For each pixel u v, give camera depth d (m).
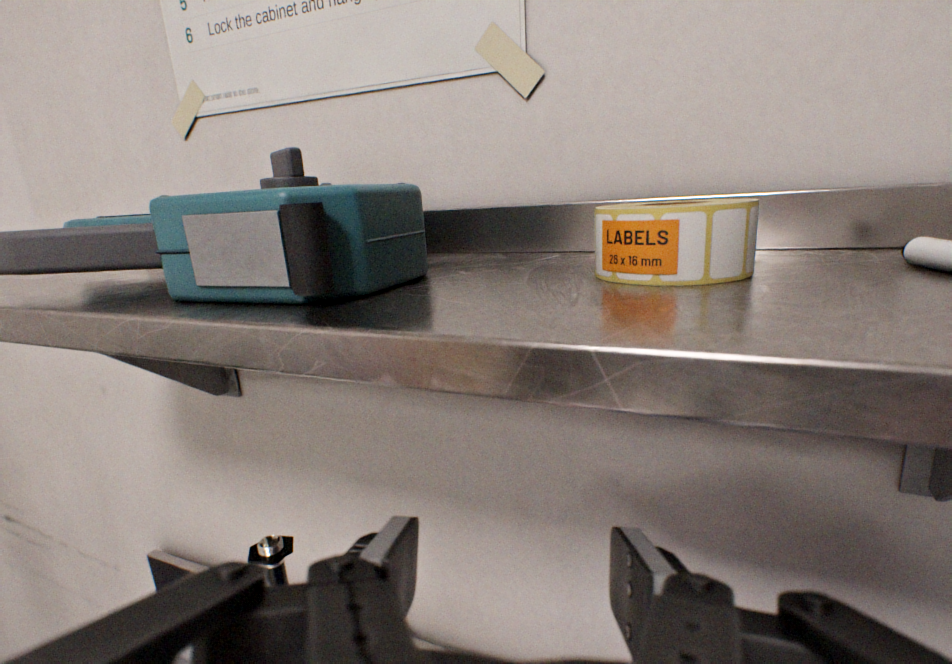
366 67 0.356
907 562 0.304
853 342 0.120
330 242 0.201
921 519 0.295
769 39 0.264
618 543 0.133
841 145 0.264
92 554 0.731
